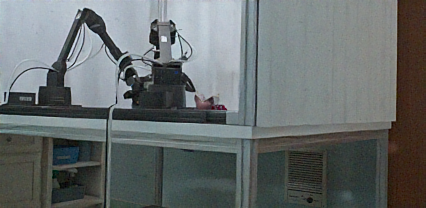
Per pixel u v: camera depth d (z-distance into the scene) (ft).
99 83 8.792
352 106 5.705
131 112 4.883
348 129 5.808
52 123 5.571
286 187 9.298
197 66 9.489
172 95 4.999
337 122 5.430
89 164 12.212
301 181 9.178
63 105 6.202
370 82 6.354
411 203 7.386
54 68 6.486
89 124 5.193
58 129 5.556
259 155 9.771
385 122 7.011
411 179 7.395
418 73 7.381
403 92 7.500
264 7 4.038
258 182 9.767
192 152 10.838
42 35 7.800
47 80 6.522
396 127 7.545
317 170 8.925
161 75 5.256
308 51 4.862
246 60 4.088
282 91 4.286
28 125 5.901
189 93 9.609
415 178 7.363
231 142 4.157
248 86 4.035
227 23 9.133
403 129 7.484
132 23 9.404
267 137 4.222
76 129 5.368
